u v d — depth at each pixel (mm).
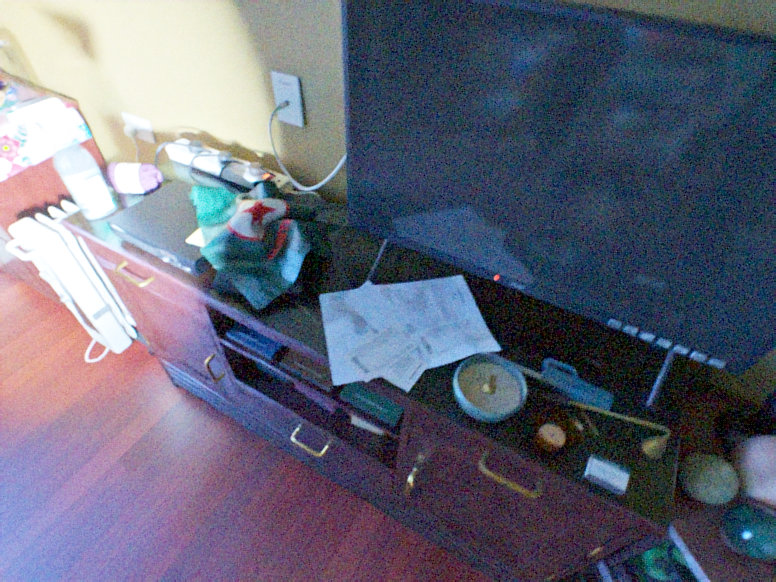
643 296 664
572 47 503
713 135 490
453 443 771
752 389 884
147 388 1583
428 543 1263
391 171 754
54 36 1300
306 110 1000
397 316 825
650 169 545
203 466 1396
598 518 688
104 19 1143
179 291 961
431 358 760
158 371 1633
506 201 678
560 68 523
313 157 1085
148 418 1503
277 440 1367
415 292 870
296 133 1061
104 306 1436
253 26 924
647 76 485
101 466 1386
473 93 595
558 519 758
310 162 1102
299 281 851
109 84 1317
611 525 682
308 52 898
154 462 1400
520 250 725
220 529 1272
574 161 586
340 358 757
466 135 641
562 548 826
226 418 1512
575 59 509
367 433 1070
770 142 468
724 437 827
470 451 758
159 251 888
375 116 698
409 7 565
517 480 741
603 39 484
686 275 609
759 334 611
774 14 534
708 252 574
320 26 847
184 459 1410
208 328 1019
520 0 500
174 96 1201
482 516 934
